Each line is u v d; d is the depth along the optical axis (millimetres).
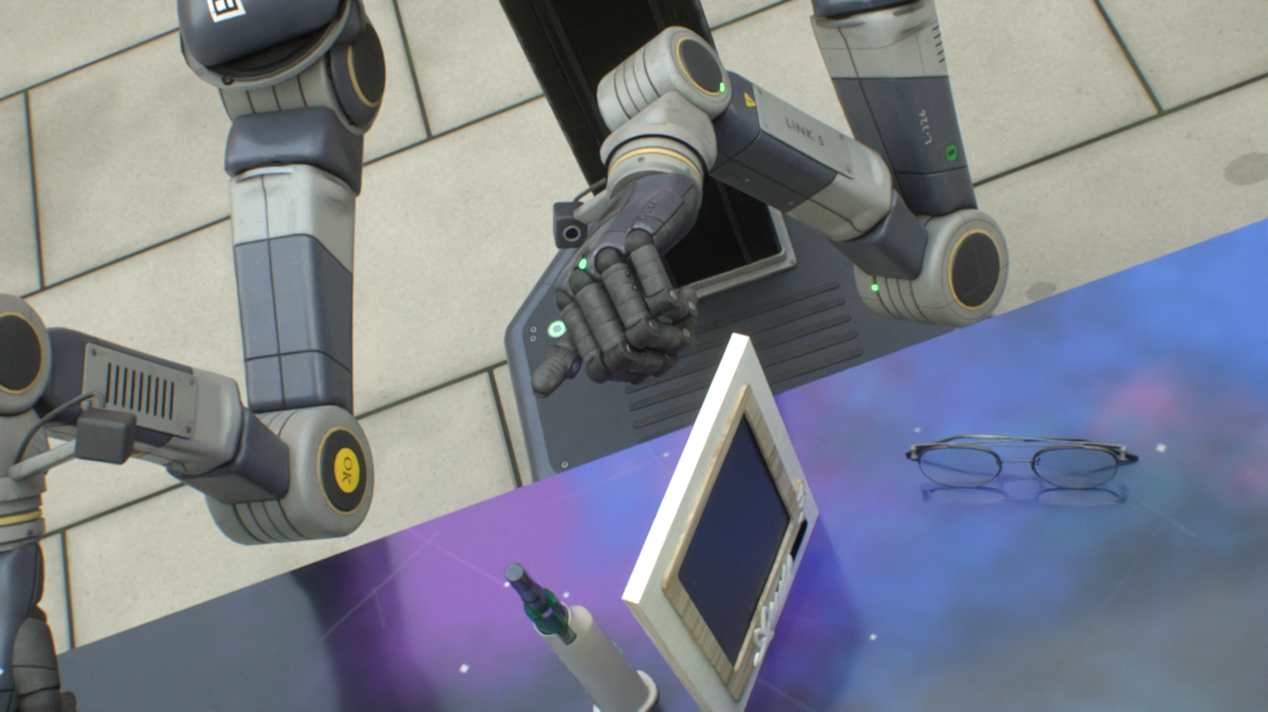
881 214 1224
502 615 1103
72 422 953
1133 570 1013
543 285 1912
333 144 1198
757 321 1817
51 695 886
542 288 1910
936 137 1249
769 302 1823
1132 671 984
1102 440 1058
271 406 1185
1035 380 1090
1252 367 1057
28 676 883
